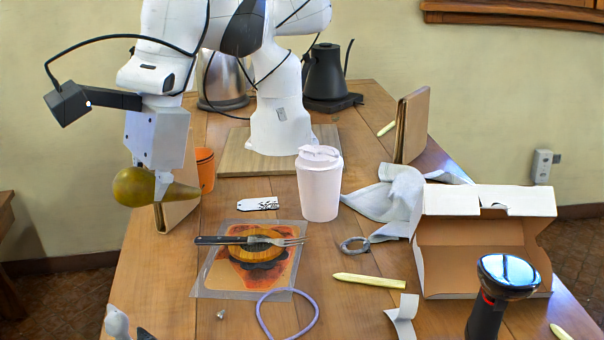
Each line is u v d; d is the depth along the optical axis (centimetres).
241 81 157.7
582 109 214.4
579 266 213.3
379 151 129.3
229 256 88.9
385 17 180.9
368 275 86.1
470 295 77.4
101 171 194.4
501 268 56.0
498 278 53.8
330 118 150.3
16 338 178.6
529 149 221.5
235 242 89.4
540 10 178.6
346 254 91.3
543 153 218.4
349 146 132.2
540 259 84.3
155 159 67.8
